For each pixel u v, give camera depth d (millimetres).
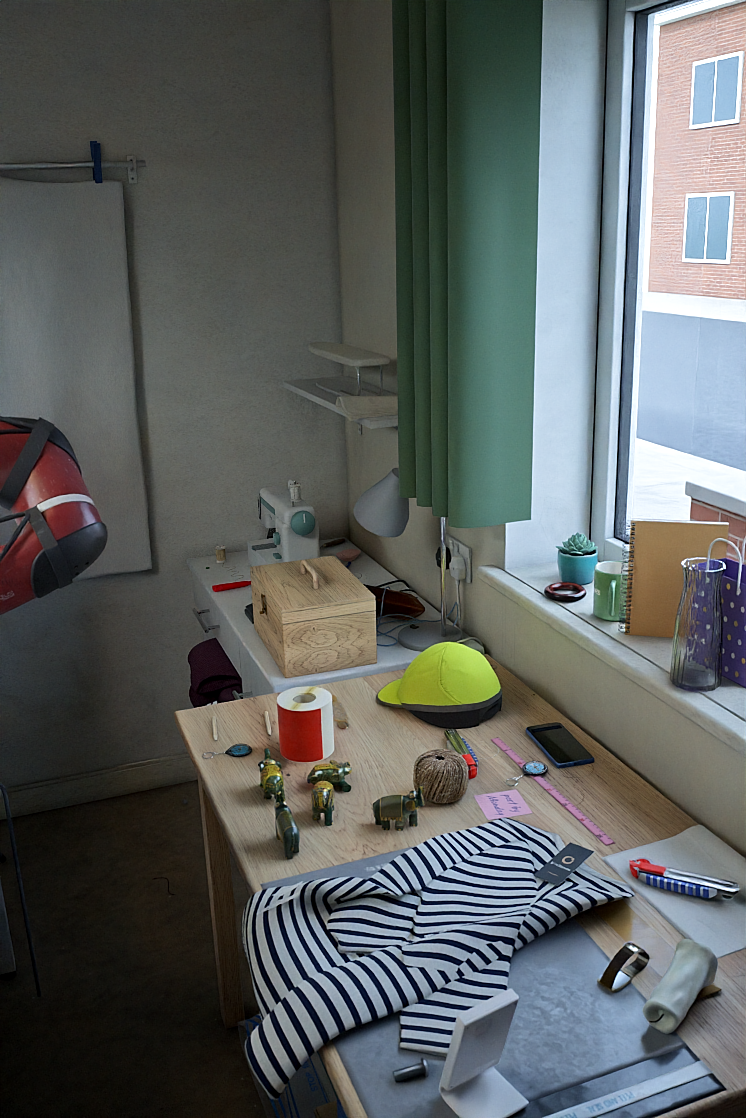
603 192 2044
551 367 2121
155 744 3179
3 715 2982
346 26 2645
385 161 2528
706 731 1626
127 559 2928
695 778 1671
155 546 2999
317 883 1405
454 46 1745
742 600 1608
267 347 2948
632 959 1316
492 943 1312
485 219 1837
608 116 1992
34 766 3060
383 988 1238
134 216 2720
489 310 1890
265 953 1349
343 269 2923
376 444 2866
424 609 2543
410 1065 1160
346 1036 1205
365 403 2442
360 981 1242
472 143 1790
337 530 3190
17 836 2966
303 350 2988
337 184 2873
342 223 2878
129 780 3166
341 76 2728
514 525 2198
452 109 1780
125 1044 2188
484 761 1816
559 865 1483
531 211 1867
